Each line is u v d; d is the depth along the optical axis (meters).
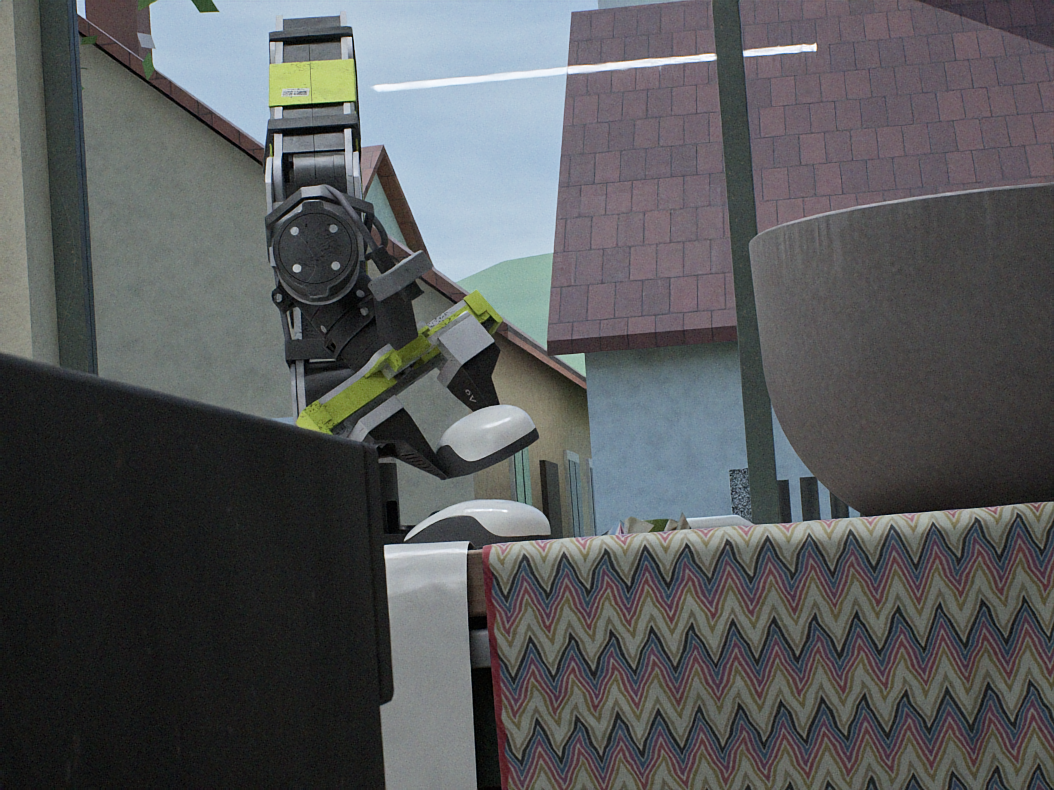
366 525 0.436
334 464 0.413
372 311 1.959
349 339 1.965
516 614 1.630
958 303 1.652
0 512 0.249
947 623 1.595
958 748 1.589
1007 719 1.587
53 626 0.263
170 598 0.308
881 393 1.686
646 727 1.615
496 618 1.632
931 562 1.599
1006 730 1.586
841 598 1.604
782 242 1.748
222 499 0.337
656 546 1.624
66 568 0.268
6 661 0.247
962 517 1.603
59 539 0.267
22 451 0.257
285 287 1.952
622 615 1.621
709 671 1.612
